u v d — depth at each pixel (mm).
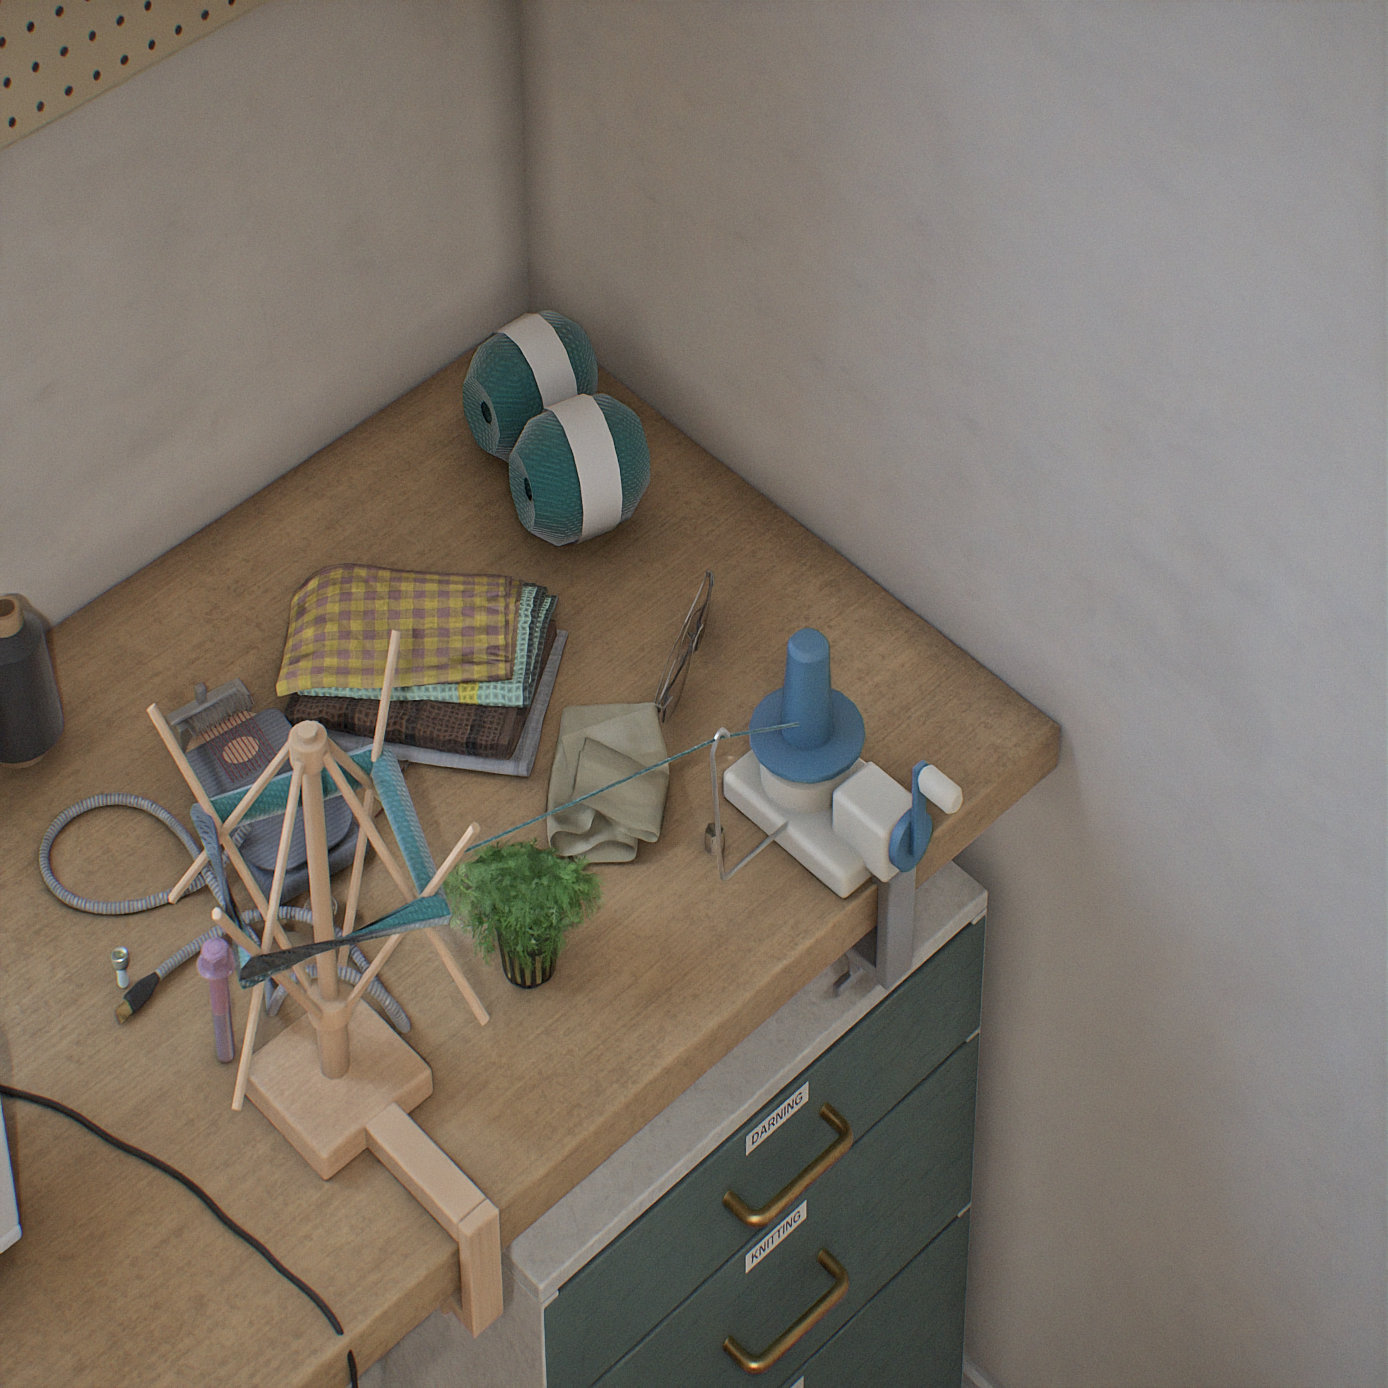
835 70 2443
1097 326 2320
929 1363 2848
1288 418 2206
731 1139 2474
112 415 2568
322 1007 2208
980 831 2475
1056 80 2264
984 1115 2777
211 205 2563
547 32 2713
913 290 2463
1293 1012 2419
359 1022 2279
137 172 2495
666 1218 2445
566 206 2781
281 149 2595
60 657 2575
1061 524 2426
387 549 2659
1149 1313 2693
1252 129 2138
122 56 2414
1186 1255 2626
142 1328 2129
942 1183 2744
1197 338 2246
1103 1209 2692
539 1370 2405
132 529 2629
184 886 2226
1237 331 2214
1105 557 2401
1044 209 2320
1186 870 2456
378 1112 2224
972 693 2532
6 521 2528
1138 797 2469
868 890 2390
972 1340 2916
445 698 2498
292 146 2603
